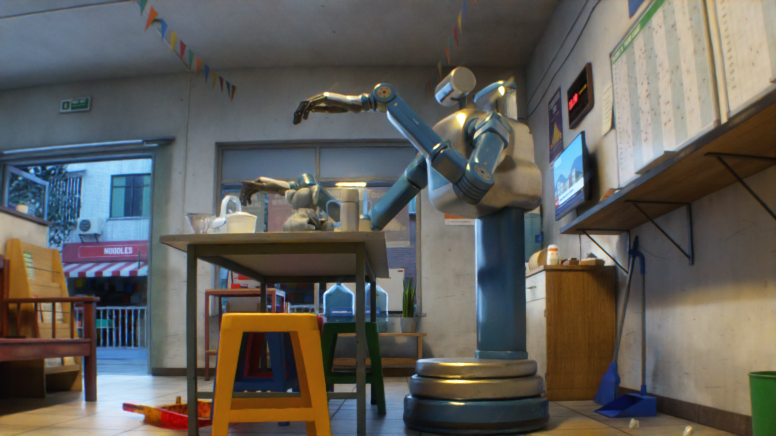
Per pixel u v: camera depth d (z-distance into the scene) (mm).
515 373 2465
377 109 2150
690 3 2414
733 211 2244
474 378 2441
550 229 5194
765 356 2037
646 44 2943
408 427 2586
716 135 1690
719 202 2352
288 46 5431
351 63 5863
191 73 5862
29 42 4814
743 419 2163
